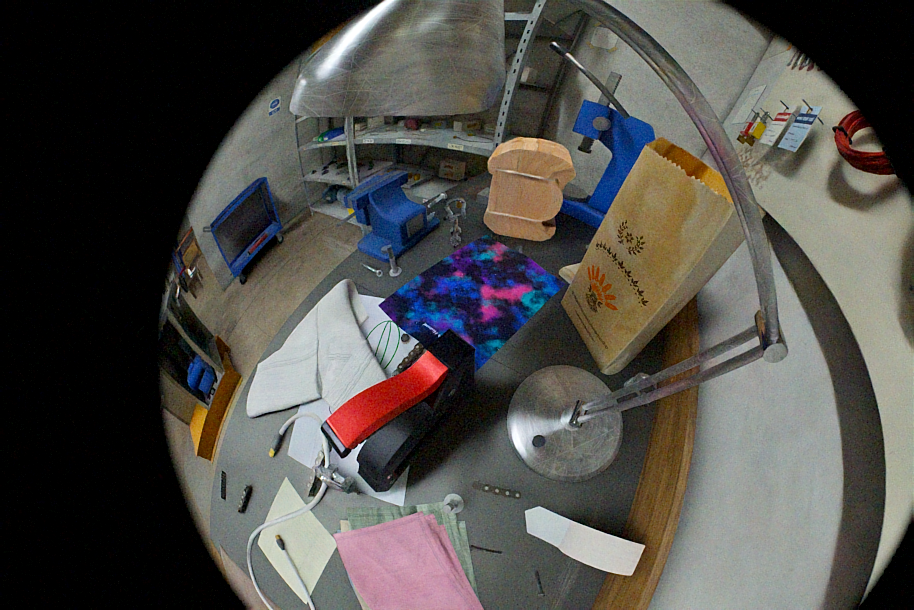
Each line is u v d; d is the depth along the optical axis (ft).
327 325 0.864
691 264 0.657
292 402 0.682
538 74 2.107
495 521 0.820
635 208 0.644
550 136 3.148
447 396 0.776
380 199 1.068
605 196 1.830
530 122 2.983
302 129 2.075
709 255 0.634
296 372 0.747
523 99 2.594
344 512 0.620
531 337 1.276
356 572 0.457
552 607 0.667
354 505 0.655
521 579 0.715
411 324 1.104
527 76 1.895
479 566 0.704
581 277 1.158
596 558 0.603
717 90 1.366
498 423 1.022
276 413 0.650
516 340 1.243
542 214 1.483
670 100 1.914
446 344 0.714
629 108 2.303
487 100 0.244
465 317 1.218
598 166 3.381
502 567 0.726
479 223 1.642
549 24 0.868
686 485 0.793
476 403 1.036
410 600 0.496
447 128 2.964
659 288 0.779
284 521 0.431
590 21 0.938
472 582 0.651
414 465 0.832
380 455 0.606
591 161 3.344
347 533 0.542
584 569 0.790
